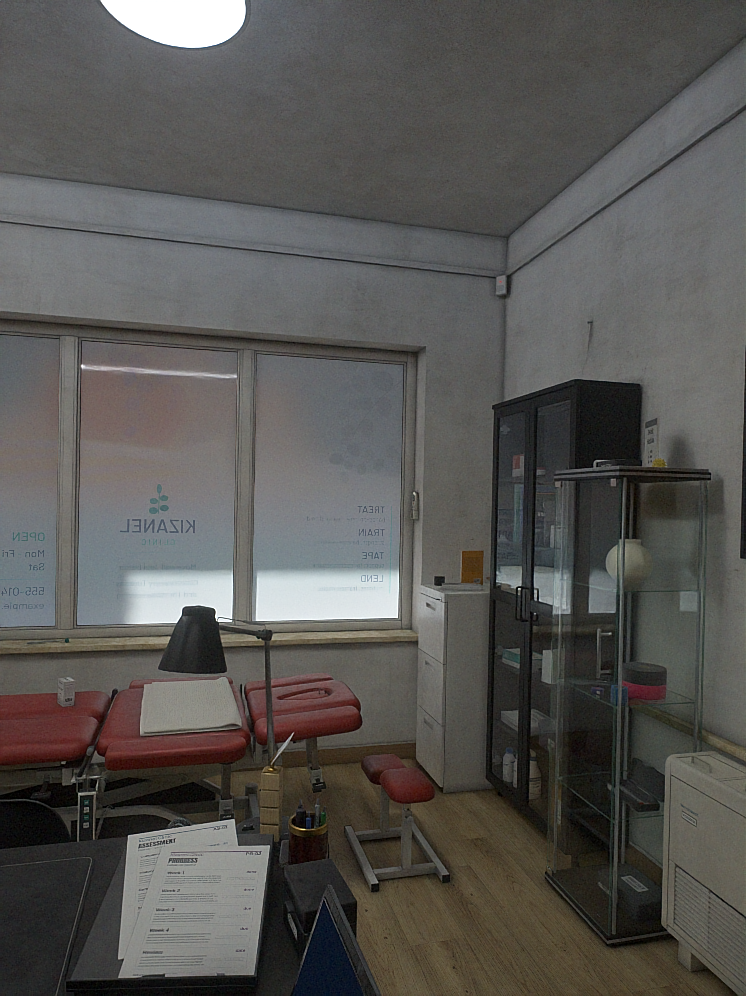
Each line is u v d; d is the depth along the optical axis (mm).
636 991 2119
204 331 3783
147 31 2244
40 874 1378
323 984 879
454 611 3547
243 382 3922
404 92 2702
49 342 3687
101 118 2933
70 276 3528
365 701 3961
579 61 2493
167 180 3490
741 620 2320
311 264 3845
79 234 3536
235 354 3937
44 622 3701
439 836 3084
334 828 3139
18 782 2495
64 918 1236
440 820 3240
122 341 3766
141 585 3825
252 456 3955
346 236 3893
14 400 3648
